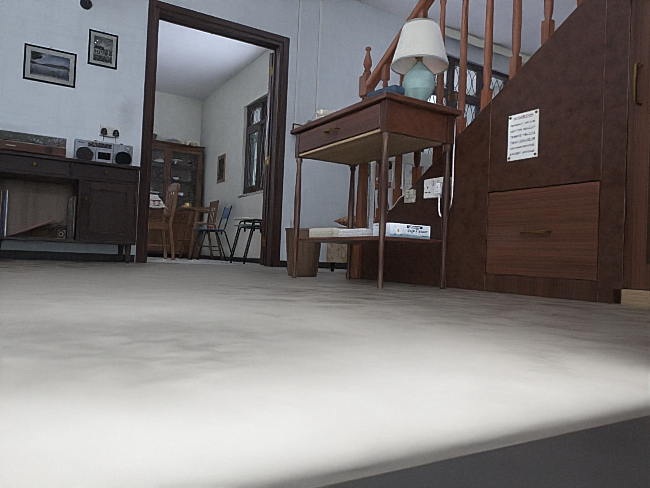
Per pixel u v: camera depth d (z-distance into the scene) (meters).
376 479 0.250
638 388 0.472
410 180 3.972
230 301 1.160
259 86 7.113
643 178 1.582
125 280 1.774
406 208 2.534
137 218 4.370
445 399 0.405
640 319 1.156
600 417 0.374
